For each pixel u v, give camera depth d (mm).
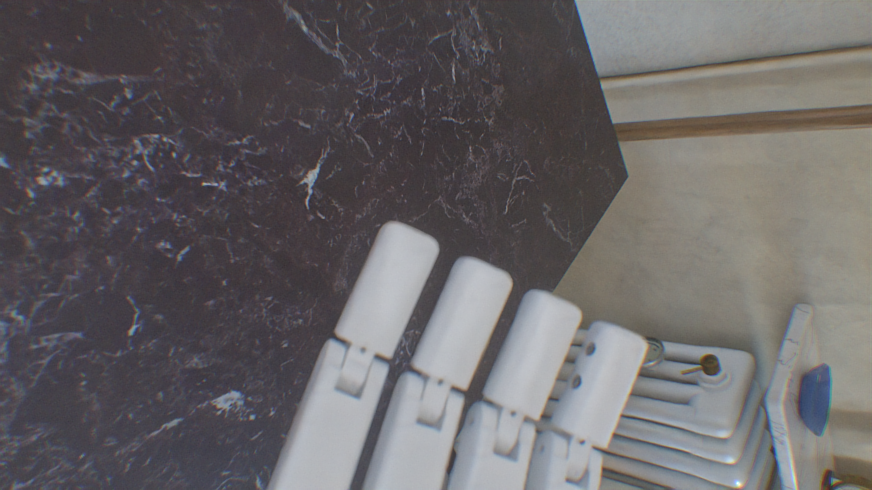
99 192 310
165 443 340
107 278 315
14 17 280
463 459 156
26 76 284
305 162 399
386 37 444
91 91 305
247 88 367
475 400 535
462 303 154
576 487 158
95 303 311
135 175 322
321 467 137
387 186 451
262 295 380
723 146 835
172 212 338
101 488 316
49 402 297
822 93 725
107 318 315
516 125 561
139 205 325
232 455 370
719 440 953
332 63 411
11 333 285
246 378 375
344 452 140
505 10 542
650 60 813
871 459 1049
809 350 915
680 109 834
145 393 331
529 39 570
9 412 285
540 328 158
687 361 1039
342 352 150
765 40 722
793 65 723
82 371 308
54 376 298
